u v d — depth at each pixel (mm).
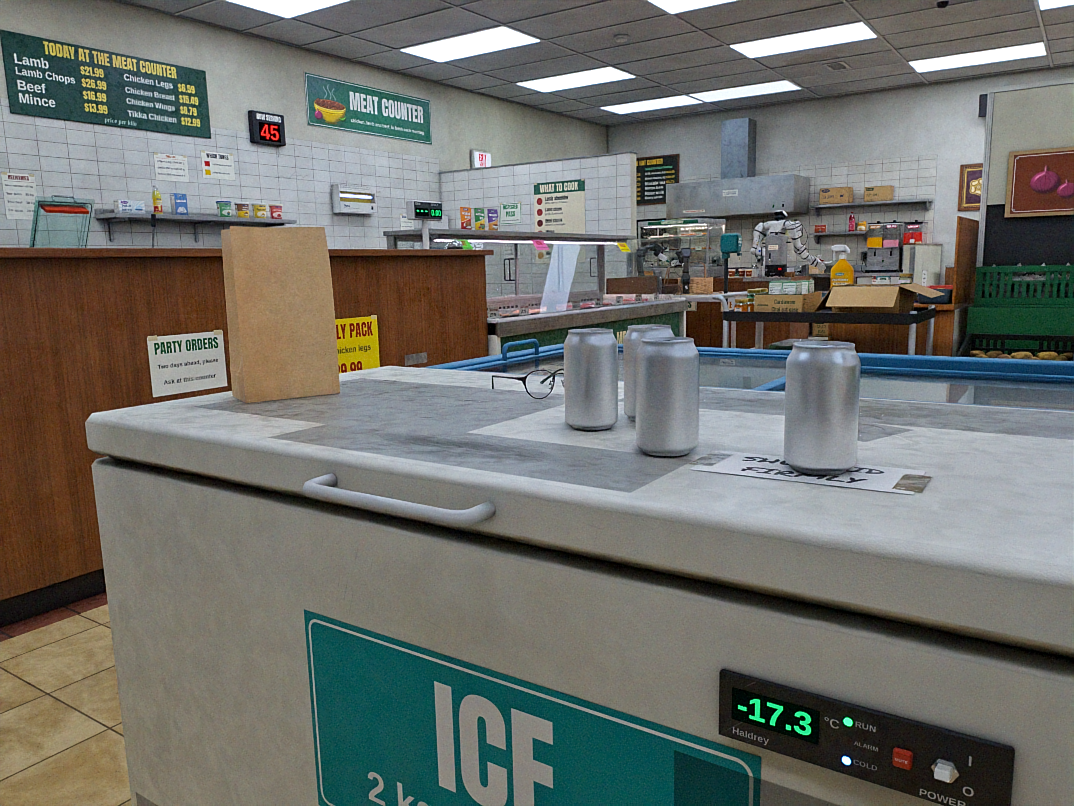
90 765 1825
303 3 6081
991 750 560
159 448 1096
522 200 8381
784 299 3353
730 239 6335
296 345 1295
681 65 8303
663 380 828
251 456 984
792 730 640
